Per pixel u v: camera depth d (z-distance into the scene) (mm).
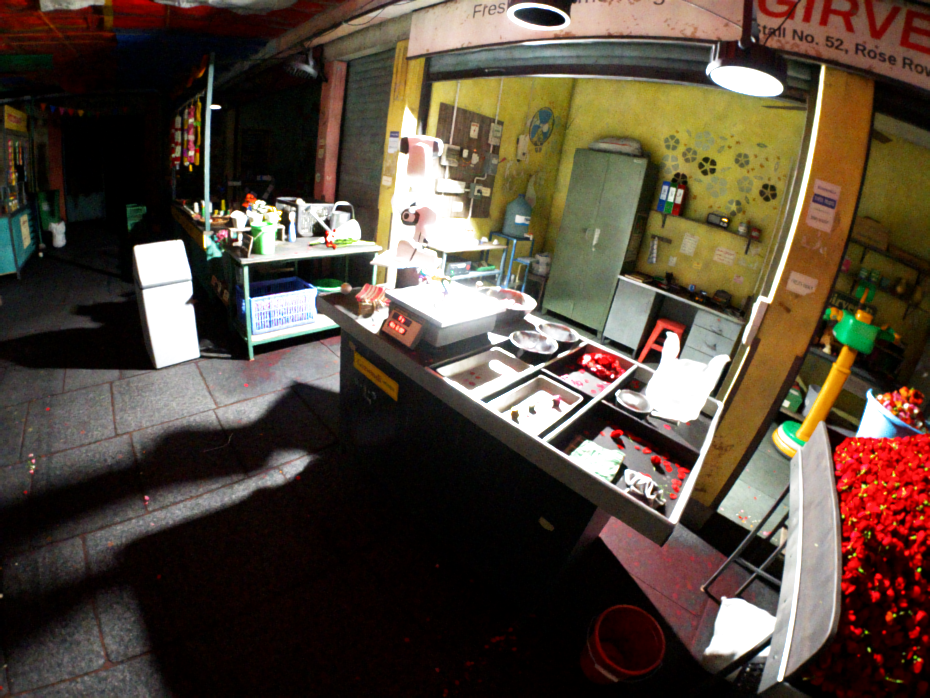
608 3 1377
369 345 1363
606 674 841
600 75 1652
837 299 2338
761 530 1560
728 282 3116
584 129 3870
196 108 2791
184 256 2277
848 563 417
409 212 1740
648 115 3310
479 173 3359
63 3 1394
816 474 769
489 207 3637
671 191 3164
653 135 3333
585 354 1471
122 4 1711
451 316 1222
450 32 2093
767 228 2735
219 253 3333
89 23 1936
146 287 2069
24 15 1390
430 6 2145
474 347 1326
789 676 342
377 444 1608
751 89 790
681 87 2977
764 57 641
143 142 6782
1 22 1319
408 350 1242
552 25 1212
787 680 343
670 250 3495
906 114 691
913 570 318
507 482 1083
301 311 2844
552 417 1083
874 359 2040
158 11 2036
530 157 3789
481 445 1135
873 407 837
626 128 3521
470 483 1208
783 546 1064
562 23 1172
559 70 1830
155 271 2116
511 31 1795
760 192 2708
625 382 1308
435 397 1253
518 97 3313
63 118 5305
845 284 2267
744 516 1669
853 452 699
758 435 1340
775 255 1277
